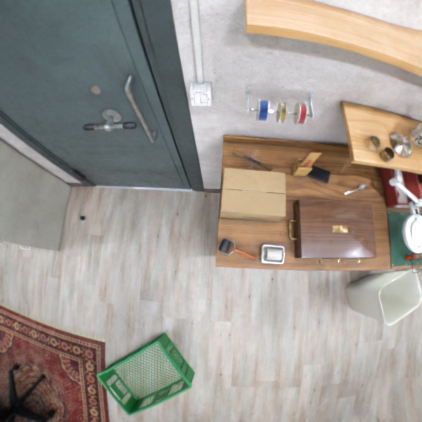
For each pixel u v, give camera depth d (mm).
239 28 511
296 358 1544
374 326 1588
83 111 873
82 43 522
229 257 924
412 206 804
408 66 348
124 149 1225
